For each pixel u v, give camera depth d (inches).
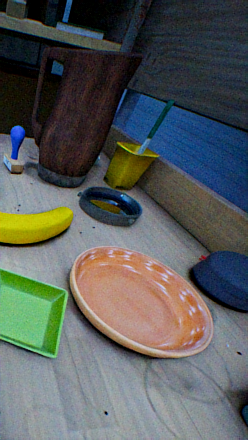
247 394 7.22
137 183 18.98
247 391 7.30
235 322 9.43
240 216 11.62
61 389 6.42
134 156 15.13
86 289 8.93
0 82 28.18
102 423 5.97
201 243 13.59
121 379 6.91
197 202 13.86
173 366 7.51
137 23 18.92
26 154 19.84
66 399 6.25
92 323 7.53
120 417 6.15
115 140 22.03
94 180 18.12
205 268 10.11
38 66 44.95
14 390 6.20
